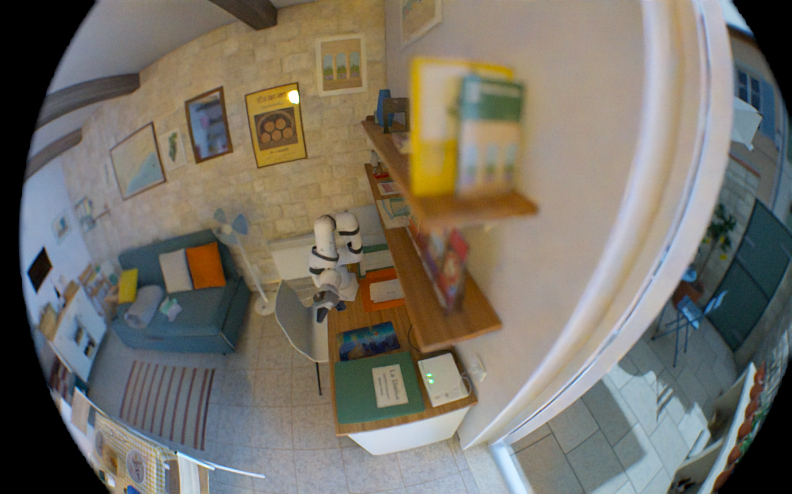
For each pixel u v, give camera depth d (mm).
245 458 876
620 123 209
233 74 1223
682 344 1274
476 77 312
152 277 1565
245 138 1535
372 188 1387
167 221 1568
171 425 812
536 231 431
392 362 902
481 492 838
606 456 797
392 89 1473
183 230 1689
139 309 1194
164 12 347
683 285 1559
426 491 877
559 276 380
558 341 389
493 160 396
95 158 789
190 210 1634
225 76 1212
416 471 995
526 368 495
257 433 1068
